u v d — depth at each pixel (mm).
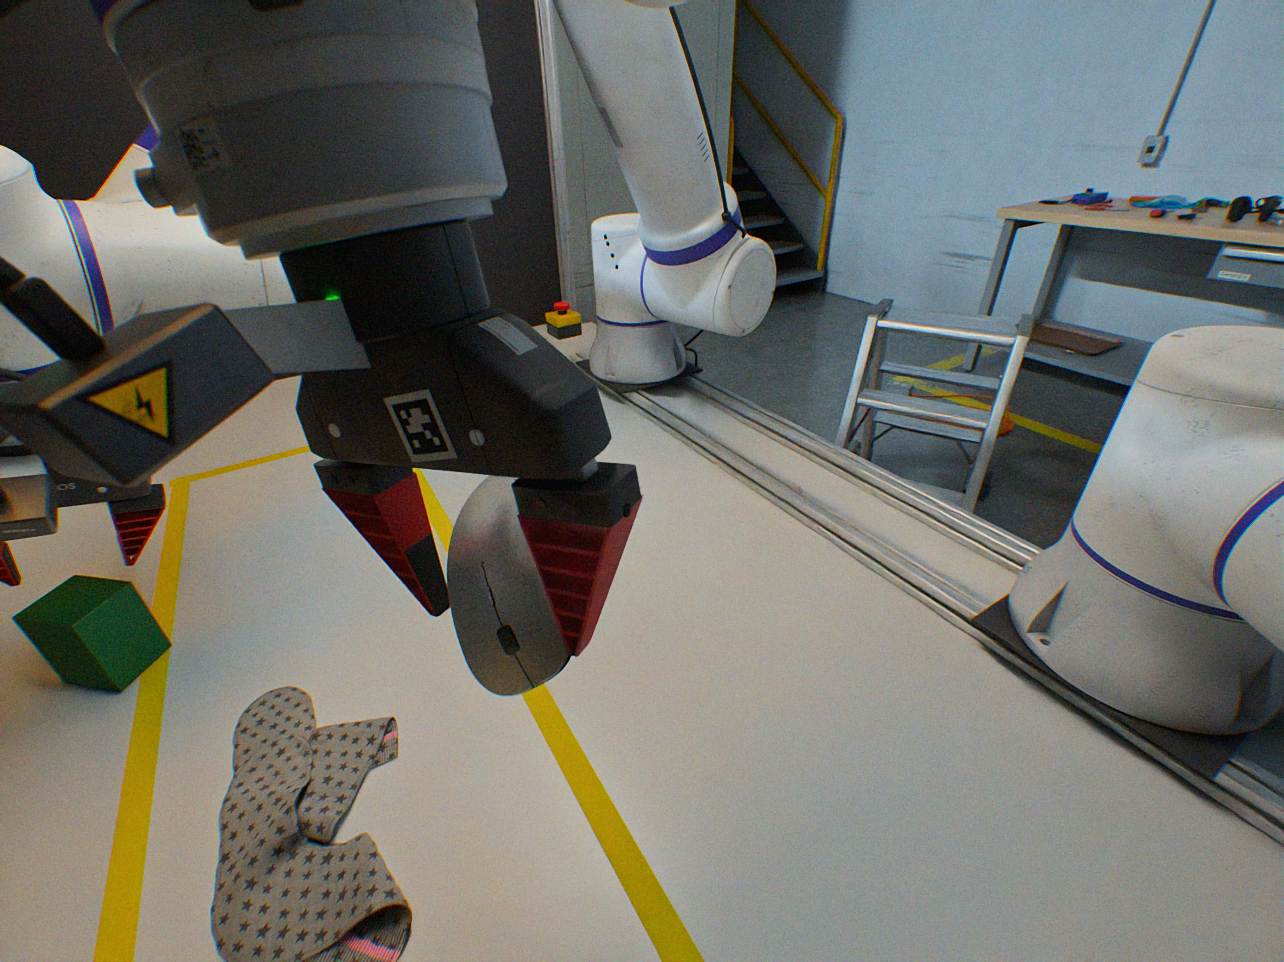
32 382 132
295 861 440
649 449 967
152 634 610
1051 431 2653
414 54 148
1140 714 473
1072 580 510
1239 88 2555
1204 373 392
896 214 4087
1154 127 2825
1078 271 3265
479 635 254
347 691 574
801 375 3321
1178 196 2740
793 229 4811
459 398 184
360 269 170
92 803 487
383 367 196
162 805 483
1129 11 2780
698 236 836
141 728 547
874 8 3797
